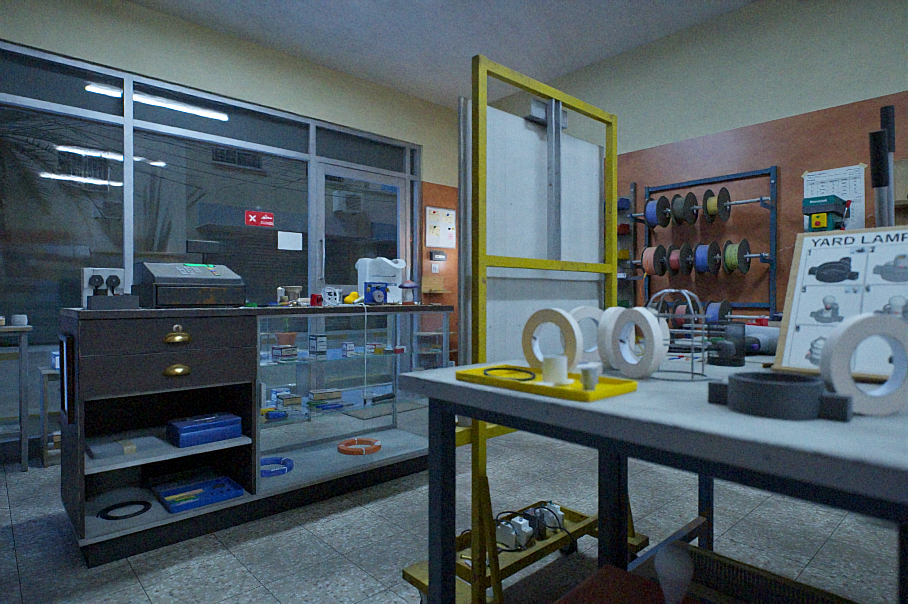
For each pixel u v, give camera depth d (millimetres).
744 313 3449
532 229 1585
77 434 1814
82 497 1811
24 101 3071
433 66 4348
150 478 2333
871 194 2955
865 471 472
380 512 2323
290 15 3559
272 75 4051
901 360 657
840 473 486
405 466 2788
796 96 3225
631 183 4008
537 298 1602
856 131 3005
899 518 496
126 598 1662
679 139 3766
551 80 4607
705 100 3630
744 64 3444
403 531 2136
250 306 2382
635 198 4012
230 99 3871
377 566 1859
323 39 3892
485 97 1358
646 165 3953
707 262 3295
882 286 945
